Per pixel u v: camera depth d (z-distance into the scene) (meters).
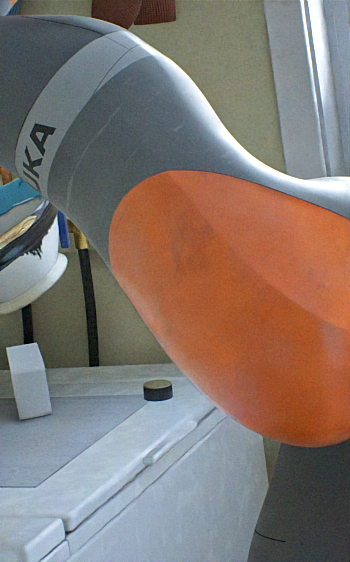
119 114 0.900
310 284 0.796
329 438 0.830
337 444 0.932
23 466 1.543
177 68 0.949
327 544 0.884
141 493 1.537
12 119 0.934
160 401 1.746
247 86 1.891
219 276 0.811
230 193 0.839
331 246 0.814
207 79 1.912
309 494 0.921
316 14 1.862
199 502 1.686
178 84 0.923
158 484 1.576
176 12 1.908
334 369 0.791
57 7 1.978
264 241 0.812
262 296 0.796
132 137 0.888
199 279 0.819
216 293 0.810
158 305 0.847
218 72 1.903
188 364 0.836
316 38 1.853
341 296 0.797
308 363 0.789
